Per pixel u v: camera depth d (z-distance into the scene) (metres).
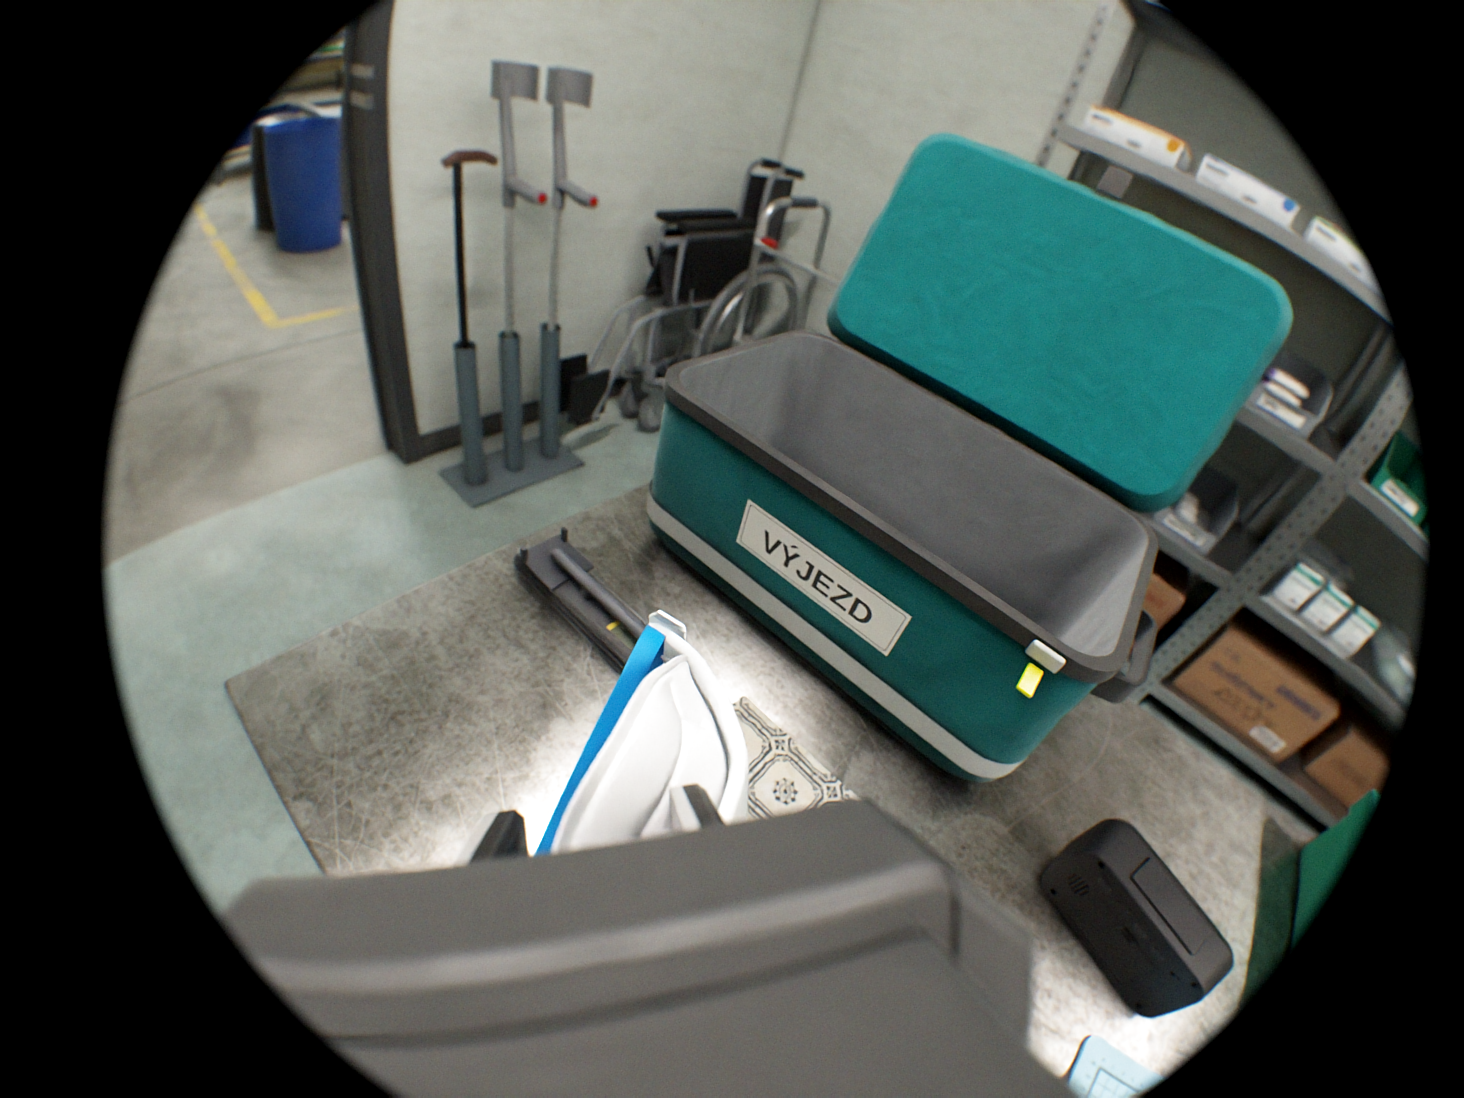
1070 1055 0.318
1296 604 1.360
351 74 1.052
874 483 0.639
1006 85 1.589
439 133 1.230
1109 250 0.482
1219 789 0.509
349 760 0.351
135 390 1.607
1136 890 0.340
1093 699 0.559
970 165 0.529
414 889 0.067
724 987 0.052
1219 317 0.447
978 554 0.596
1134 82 1.379
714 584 0.533
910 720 0.433
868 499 0.653
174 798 0.879
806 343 0.601
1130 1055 0.319
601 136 1.557
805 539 0.429
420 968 0.053
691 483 0.480
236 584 1.251
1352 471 1.119
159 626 1.107
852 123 1.930
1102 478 0.503
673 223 1.763
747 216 1.977
